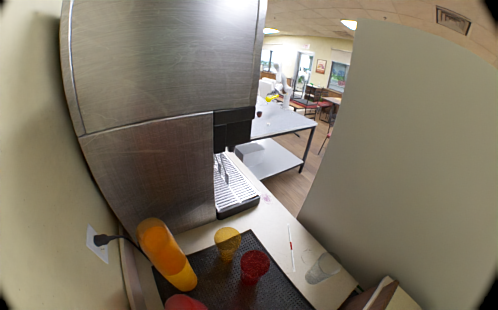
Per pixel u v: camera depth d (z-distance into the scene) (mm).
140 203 437
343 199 533
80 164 333
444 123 202
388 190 376
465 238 118
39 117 155
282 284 463
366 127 416
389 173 370
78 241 214
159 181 440
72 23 141
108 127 297
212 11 288
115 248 397
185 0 247
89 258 226
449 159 199
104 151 313
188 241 590
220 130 468
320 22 3255
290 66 6564
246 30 352
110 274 283
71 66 188
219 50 350
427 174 262
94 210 352
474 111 112
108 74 247
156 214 491
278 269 515
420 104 255
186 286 384
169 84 333
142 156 378
